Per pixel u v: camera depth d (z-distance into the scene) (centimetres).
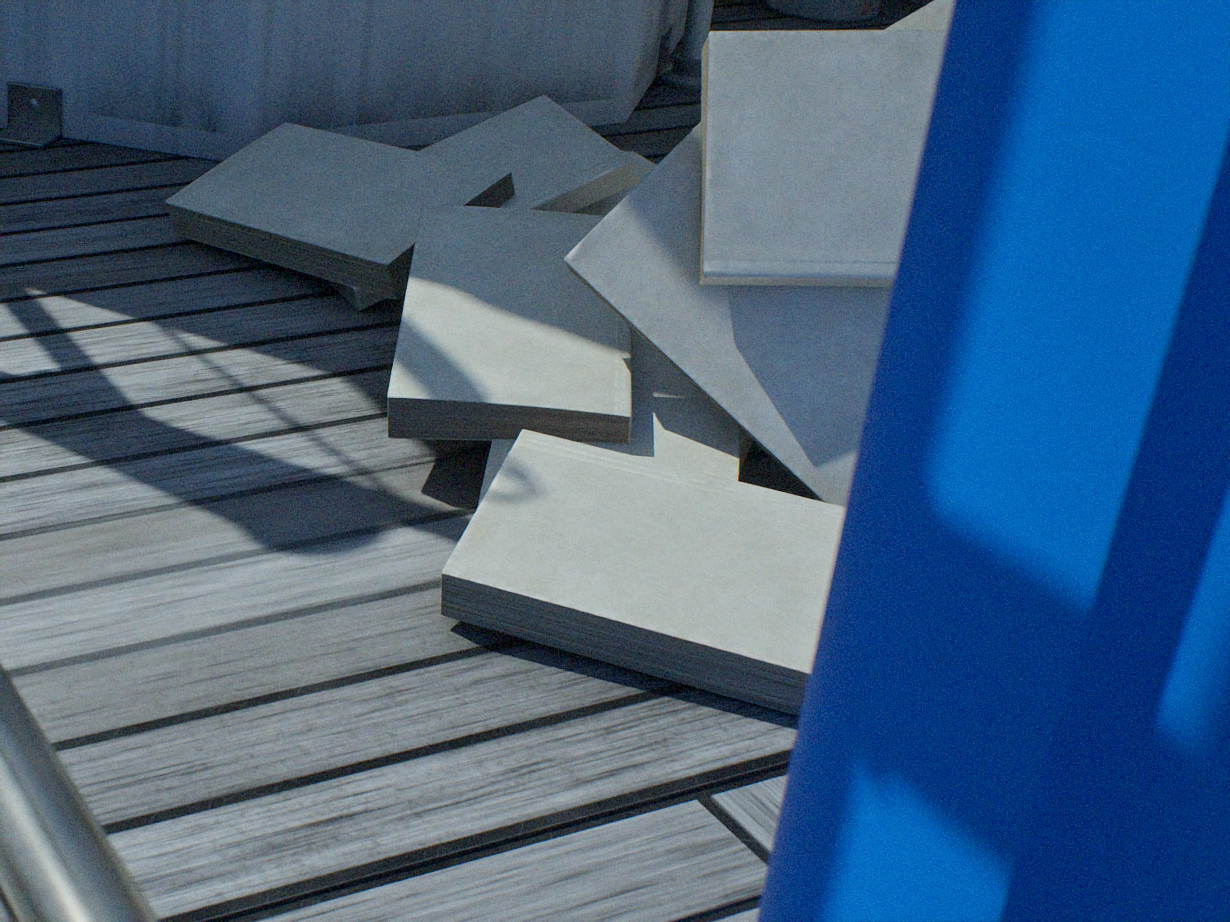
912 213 26.1
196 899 59.5
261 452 87.5
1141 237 22.3
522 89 131.5
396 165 107.5
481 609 73.0
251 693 69.8
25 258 108.8
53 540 79.6
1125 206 22.5
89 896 26.3
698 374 80.8
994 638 25.5
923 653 26.8
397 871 61.2
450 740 67.5
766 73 79.2
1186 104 21.5
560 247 92.6
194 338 99.1
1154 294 22.3
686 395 84.9
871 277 77.9
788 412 79.8
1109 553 23.5
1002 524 25.0
